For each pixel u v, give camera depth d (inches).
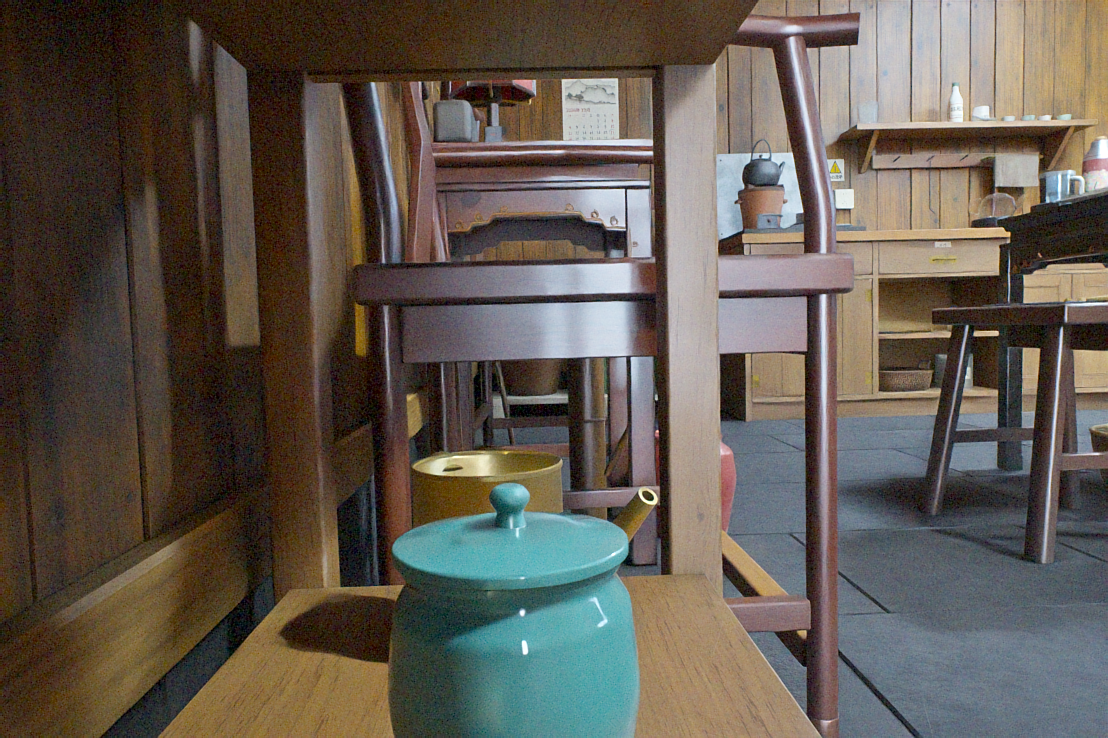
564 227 66.68
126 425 19.66
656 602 22.65
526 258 142.93
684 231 24.48
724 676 17.83
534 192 52.02
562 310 28.91
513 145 49.93
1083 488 73.60
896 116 143.66
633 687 11.27
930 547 56.26
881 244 126.82
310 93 24.50
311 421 24.44
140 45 20.91
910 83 143.80
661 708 16.43
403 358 28.72
